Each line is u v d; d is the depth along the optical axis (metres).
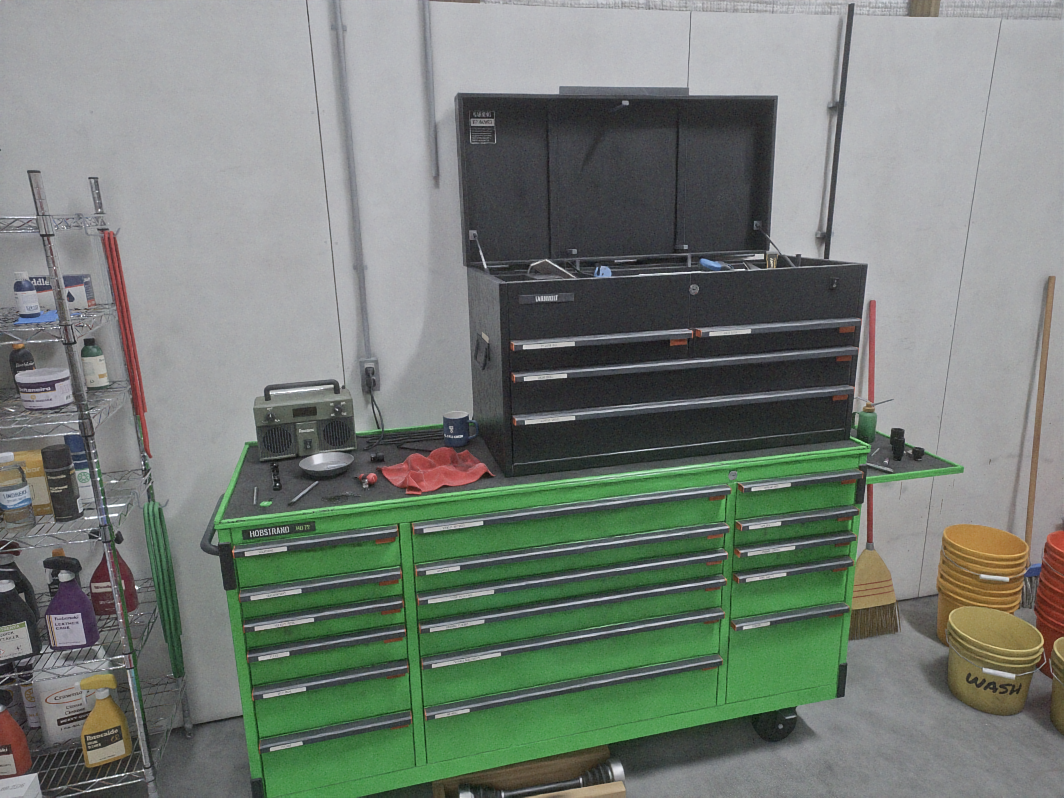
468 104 2.291
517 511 1.941
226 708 2.640
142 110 2.109
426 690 2.022
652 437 2.076
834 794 2.278
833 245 2.772
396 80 2.251
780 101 2.575
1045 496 3.367
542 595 2.038
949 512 3.253
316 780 2.007
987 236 2.931
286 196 2.257
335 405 2.174
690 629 2.195
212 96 2.142
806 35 2.538
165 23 2.071
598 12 2.348
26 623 1.985
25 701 2.262
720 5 2.559
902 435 2.505
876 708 2.648
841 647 2.361
